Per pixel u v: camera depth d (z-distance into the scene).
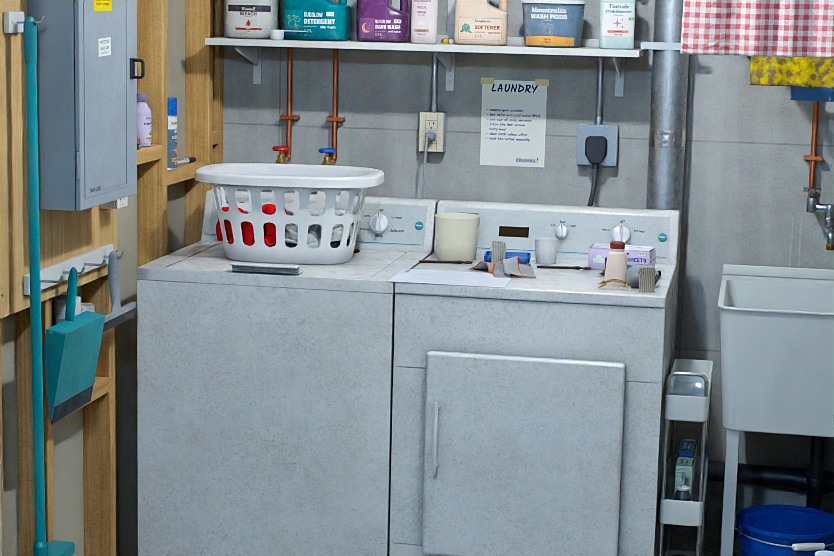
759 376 4.537
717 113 5.016
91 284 4.436
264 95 5.264
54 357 3.959
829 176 4.983
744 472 5.088
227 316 4.528
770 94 4.980
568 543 4.418
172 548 4.656
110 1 3.969
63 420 4.369
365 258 4.798
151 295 4.560
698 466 4.856
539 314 4.374
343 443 4.520
